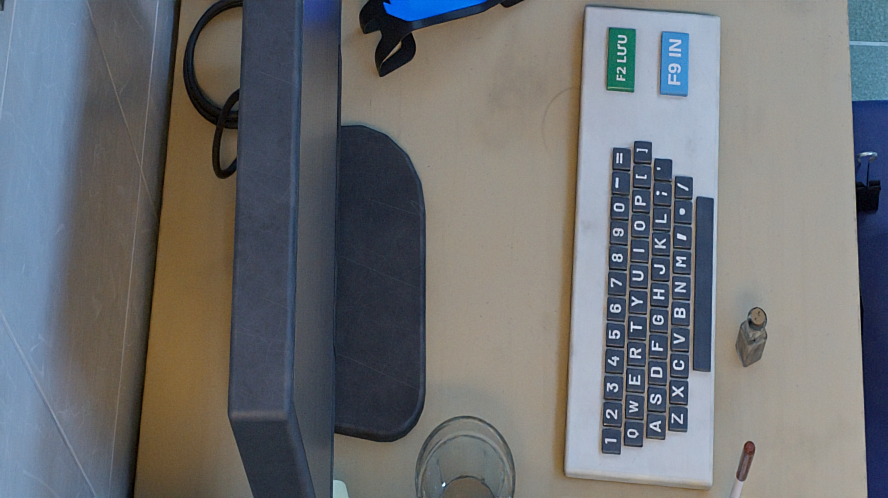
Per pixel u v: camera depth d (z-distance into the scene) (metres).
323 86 1.398
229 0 1.701
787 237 1.618
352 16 1.707
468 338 1.597
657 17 1.679
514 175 1.647
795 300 1.598
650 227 1.611
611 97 1.654
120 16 1.500
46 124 1.277
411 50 1.690
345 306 1.594
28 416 1.249
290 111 1.214
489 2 1.686
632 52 1.663
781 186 1.634
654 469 1.538
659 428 1.545
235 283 1.175
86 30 1.385
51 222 1.297
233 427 1.158
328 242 1.426
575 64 1.682
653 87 1.656
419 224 1.617
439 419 1.574
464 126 1.665
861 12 2.530
